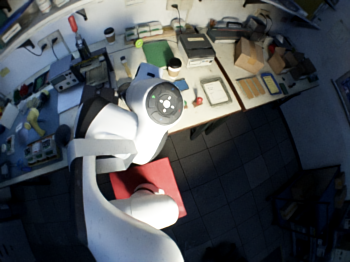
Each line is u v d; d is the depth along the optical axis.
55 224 1.003
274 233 1.334
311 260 0.760
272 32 1.049
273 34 1.038
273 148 1.678
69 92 0.589
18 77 0.505
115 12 0.586
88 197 0.126
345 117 0.811
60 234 0.975
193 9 0.754
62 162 0.505
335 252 0.448
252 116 1.760
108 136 0.218
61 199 1.133
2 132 0.432
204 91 0.702
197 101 0.629
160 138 0.263
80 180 0.134
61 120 0.557
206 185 1.440
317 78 1.025
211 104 0.686
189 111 0.660
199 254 1.189
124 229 0.119
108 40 0.684
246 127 1.699
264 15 0.854
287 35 1.203
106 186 1.290
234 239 1.282
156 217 0.331
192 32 0.818
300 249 1.057
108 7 0.532
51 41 0.488
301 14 0.593
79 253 0.952
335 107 0.925
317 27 0.697
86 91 0.442
